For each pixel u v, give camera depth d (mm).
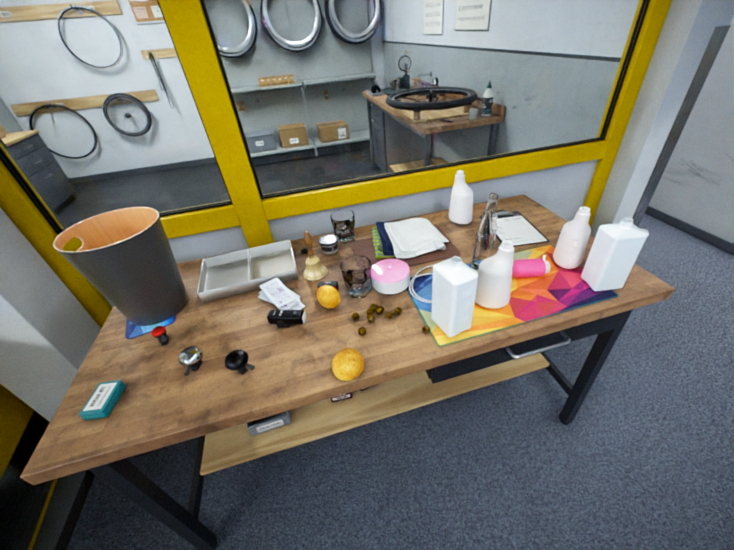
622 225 847
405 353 811
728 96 2138
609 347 1132
